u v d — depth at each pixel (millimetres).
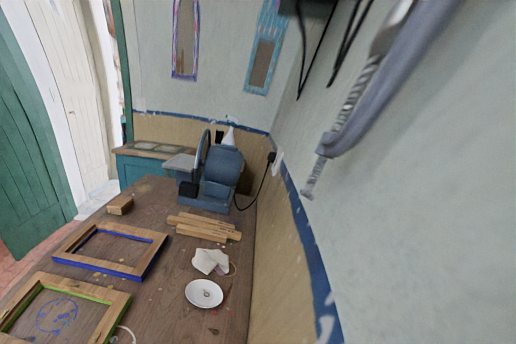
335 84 227
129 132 1235
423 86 102
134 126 1200
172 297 449
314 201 238
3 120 1015
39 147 1292
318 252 203
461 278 64
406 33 87
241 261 561
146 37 815
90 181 2405
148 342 380
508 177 61
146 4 759
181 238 583
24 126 1124
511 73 72
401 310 92
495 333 53
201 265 503
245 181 1405
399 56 88
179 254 538
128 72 919
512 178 60
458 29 98
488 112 72
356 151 152
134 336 383
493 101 73
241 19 729
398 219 100
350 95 125
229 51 793
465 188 69
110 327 366
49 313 384
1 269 1557
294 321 226
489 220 61
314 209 234
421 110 97
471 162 70
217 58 819
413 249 88
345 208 163
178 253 540
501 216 59
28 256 1677
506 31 80
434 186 80
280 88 858
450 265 68
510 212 57
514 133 64
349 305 138
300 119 380
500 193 61
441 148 82
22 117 1091
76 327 376
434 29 83
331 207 190
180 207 699
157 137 1252
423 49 89
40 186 1499
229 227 624
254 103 950
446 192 75
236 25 740
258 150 1190
